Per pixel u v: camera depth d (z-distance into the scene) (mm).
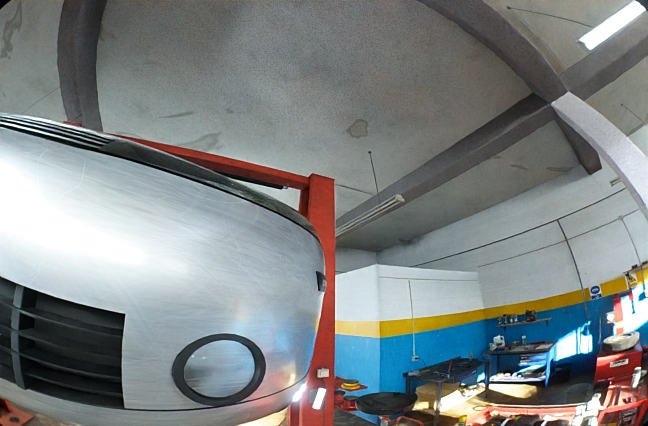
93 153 181
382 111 2304
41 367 64
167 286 172
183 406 125
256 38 1427
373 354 2429
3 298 68
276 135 2700
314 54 1635
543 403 1090
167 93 1925
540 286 2894
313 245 421
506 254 3726
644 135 1325
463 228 4832
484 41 1168
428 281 3364
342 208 4527
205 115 2315
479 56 1431
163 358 138
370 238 6123
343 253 6759
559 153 2531
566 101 1319
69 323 103
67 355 94
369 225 5299
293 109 2308
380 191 3914
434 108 2189
